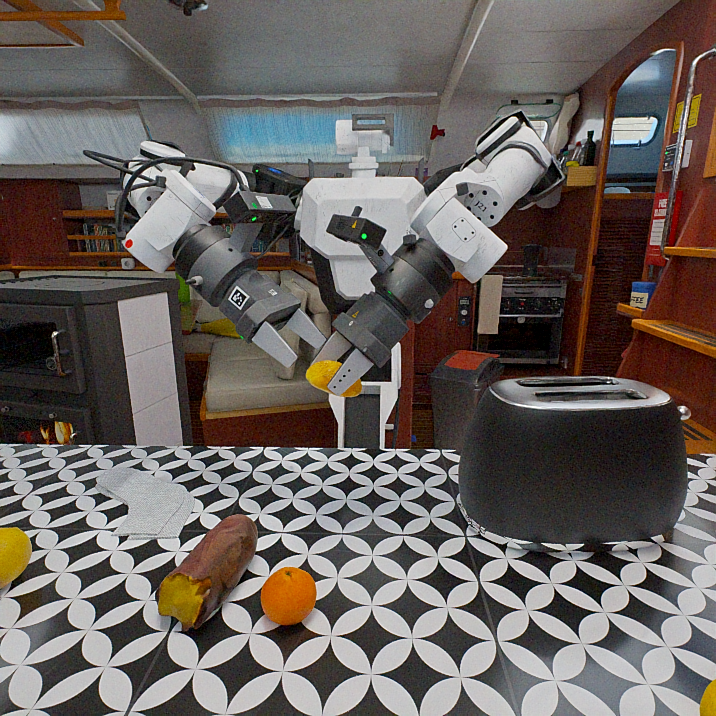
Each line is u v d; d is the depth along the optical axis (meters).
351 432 1.096
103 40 2.210
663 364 1.696
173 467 0.846
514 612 0.523
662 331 1.600
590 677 0.448
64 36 2.090
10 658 0.470
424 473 0.822
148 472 0.829
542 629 0.501
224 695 0.431
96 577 0.578
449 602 0.537
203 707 0.420
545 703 0.423
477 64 2.473
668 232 1.833
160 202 0.620
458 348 2.931
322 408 2.297
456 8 1.919
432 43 2.234
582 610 0.526
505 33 2.139
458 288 2.836
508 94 2.900
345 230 0.557
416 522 0.683
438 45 2.255
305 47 2.274
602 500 0.588
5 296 1.492
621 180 3.570
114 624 0.509
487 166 0.720
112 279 1.851
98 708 0.420
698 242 1.715
